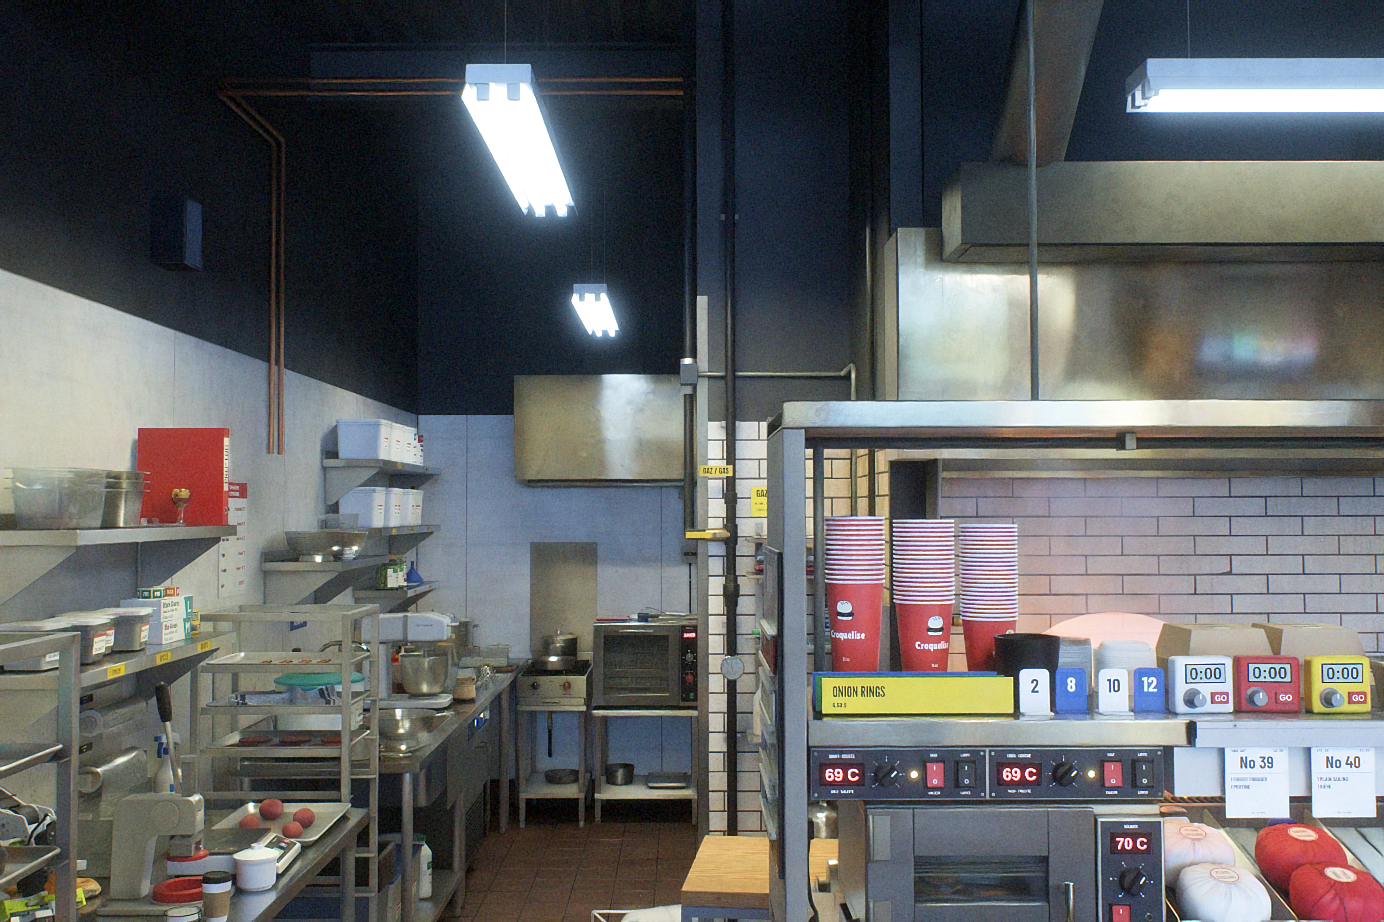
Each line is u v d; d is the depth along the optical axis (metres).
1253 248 3.265
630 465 7.675
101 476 3.476
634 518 8.394
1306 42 4.599
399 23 5.721
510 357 8.432
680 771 8.332
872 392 3.925
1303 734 1.696
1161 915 1.710
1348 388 3.461
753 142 4.581
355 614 4.284
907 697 1.750
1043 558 4.527
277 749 4.222
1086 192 3.224
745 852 3.272
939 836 1.713
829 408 1.726
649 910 5.034
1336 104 3.141
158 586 3.899
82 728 3.583
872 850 1.706
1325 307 3.455
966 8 4.601
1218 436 1.993
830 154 4.580
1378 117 4.387
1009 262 3.458
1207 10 4.603
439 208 8.469
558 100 5.952
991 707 1.750
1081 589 4.523
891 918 1.709
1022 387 3.458
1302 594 4.524
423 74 6.018
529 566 8.381
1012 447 1.895
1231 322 3.453
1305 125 4.587
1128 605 4.521
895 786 1.714
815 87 4.589
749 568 4.523
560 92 4.729
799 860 1.704
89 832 3.712
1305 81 3.034
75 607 3.683
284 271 5.483
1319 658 1.758
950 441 1.892
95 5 3.817
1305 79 3.036
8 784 3.316
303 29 5.790
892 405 1.726
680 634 7.781
